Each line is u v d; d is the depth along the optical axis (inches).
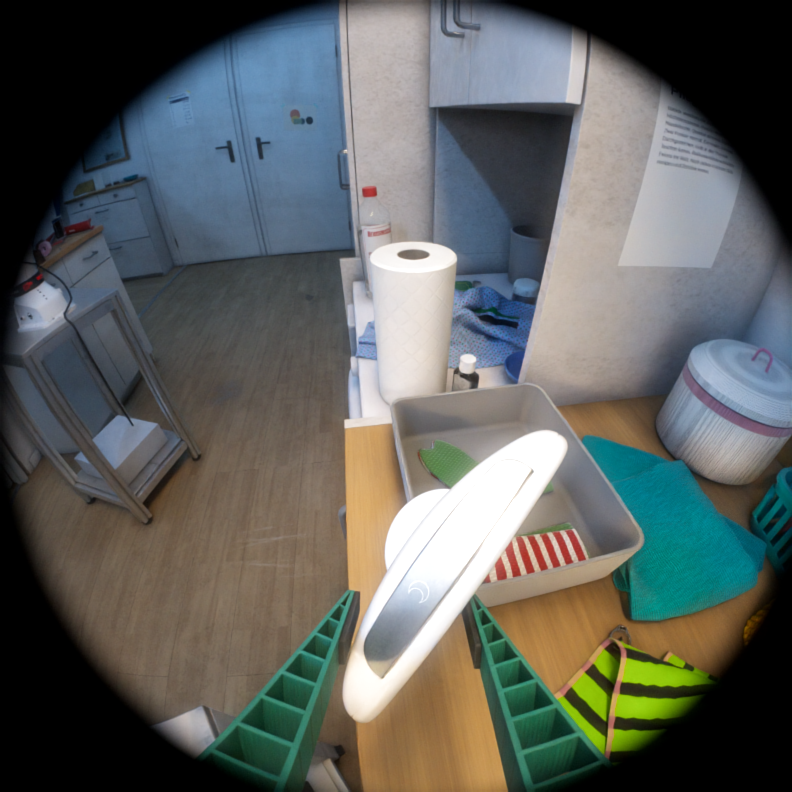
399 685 4.10
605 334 18.23
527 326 30.16
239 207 131.00
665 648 11.22
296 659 3.65
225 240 137.98
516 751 2.45
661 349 19.51
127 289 124.98
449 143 31.92
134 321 77.86
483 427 19.47
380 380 22.85
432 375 21.27
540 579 11.22
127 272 128.74
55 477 58.49
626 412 20.71
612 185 13.30
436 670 11.19
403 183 35.11
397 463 17.90
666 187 13.49
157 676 36.65
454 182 34.32
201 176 121.30
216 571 47.45
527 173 34.54
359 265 38.46
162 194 122.27
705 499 14.51
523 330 30.17
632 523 12.27
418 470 17.37
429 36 26.85
